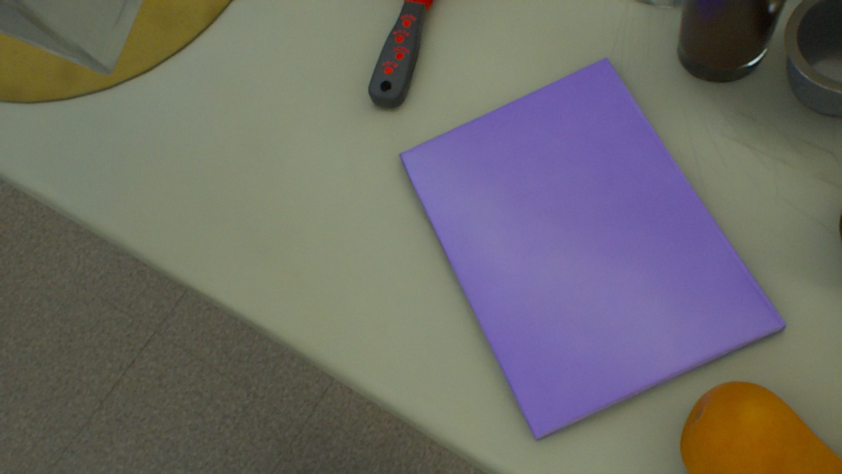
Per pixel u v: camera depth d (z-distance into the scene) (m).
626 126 0.644
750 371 0.571
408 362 0.608
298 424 1.374
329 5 0.747
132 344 1.475
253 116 0.713
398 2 0.736
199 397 1.418
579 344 0.583
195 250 0.671
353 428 1.357
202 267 0.664
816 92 0.597
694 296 0.585
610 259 0.604
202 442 1.387
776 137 0.633
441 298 0.623
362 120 0.695
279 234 0.665
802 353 0.571
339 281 0.641
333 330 0.626
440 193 0.646
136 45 0.752
